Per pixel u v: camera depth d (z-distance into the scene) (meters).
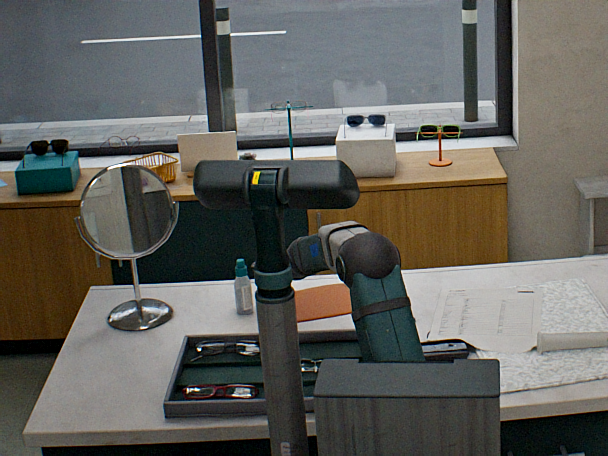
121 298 2.160
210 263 3.556
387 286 1.582
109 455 1.694
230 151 3.698
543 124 3.976
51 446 1.655
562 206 4.068
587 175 4.052
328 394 1.279
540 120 3.970
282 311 1.316
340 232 1.686
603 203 4.090
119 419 1.697
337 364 1.352
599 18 3.908
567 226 4.091
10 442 3.042
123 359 1.902
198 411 1.710
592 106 3.987
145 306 2.086
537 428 1.796
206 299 2.163
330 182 1.305
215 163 1.319
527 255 4.096
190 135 3.645
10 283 3.469
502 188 3.643
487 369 1.337
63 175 3.490
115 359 1.901
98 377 1.833
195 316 2.085
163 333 2.009
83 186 3.560
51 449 1.677
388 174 3.642
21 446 3.024
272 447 1.374
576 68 3.942
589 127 4.006
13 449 3.005
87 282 3.509
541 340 1.907
